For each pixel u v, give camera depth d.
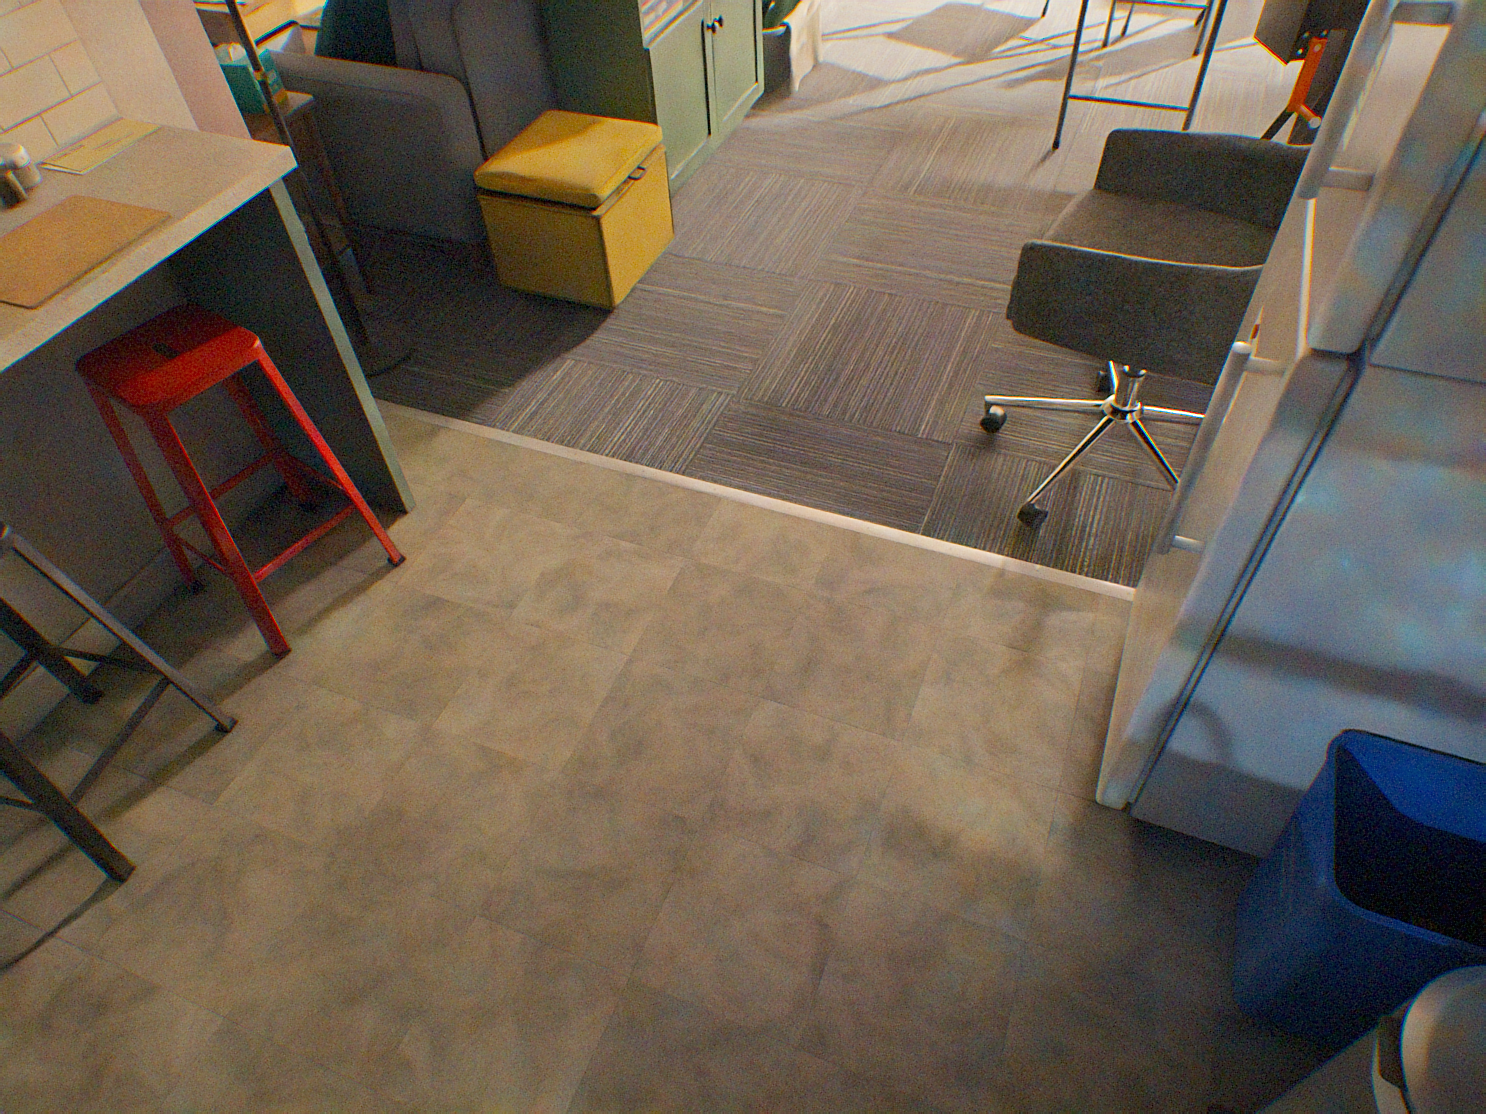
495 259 2.981
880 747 1.950
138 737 2.050
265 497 2.509
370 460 2.347
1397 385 1.045
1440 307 0.975
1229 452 1.353
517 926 1.744
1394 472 1.117
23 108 1.760
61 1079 1.614
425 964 1.708
